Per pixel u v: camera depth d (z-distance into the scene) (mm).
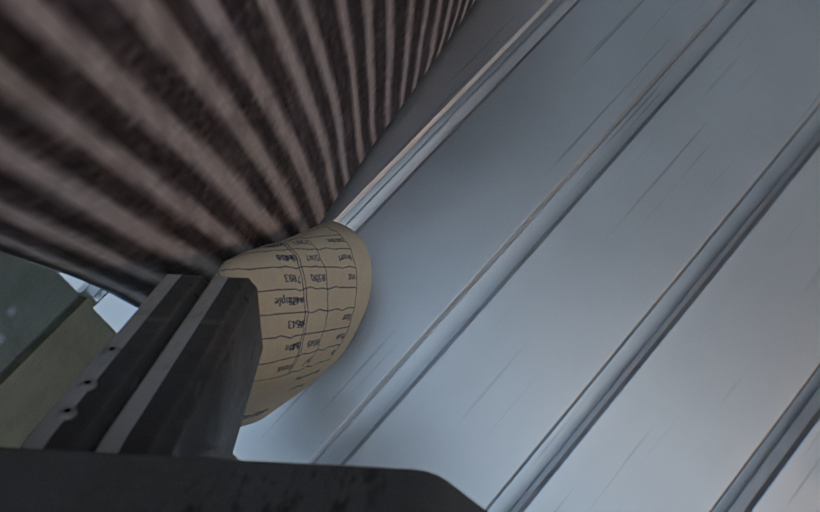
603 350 229
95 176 105
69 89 88
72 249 120
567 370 228
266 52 124
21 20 77
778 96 253
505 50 267
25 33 78
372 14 167
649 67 260
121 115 99
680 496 214
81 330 1005
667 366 226
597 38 265
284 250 162
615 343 229
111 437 79
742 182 244
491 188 248
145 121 104
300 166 176
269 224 180
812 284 232
